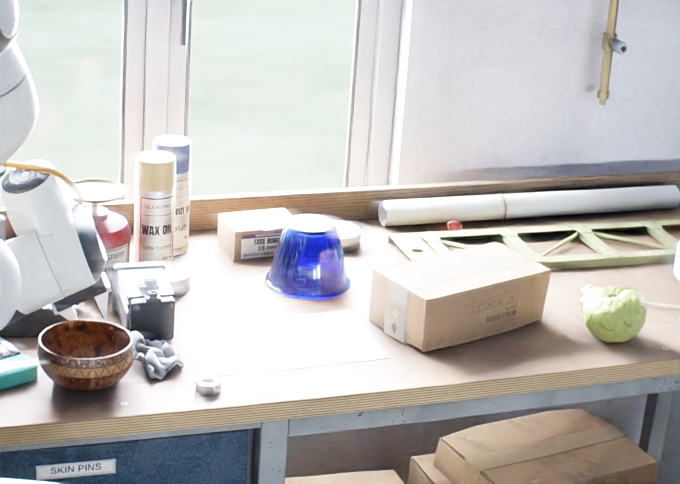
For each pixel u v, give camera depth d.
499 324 2.210
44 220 1.796
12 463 1.906
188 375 2.028
